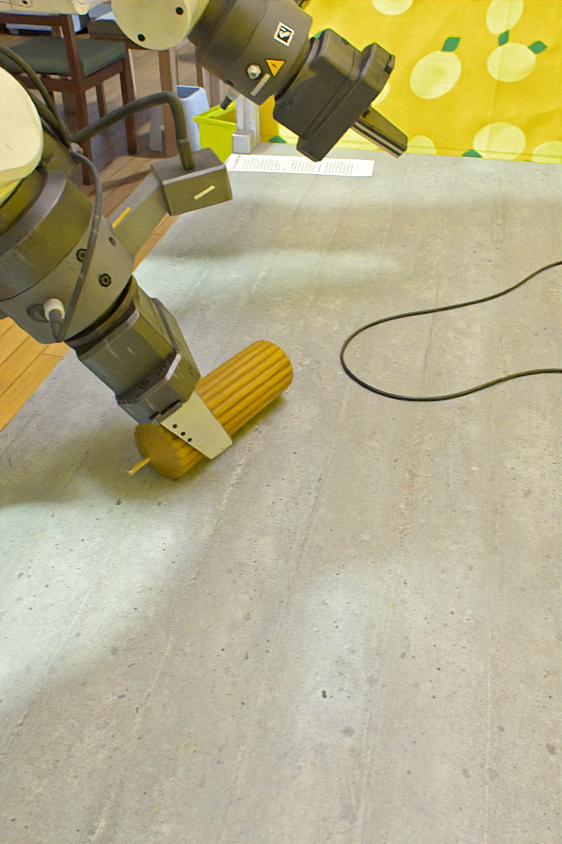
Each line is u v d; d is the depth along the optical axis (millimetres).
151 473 592
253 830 383
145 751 415
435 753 414
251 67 676
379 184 1061
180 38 646
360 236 929
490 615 486
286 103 714
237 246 908
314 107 717
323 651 465
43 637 473
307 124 731
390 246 907
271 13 661
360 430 633
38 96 4205
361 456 607
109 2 3022
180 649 466
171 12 631
